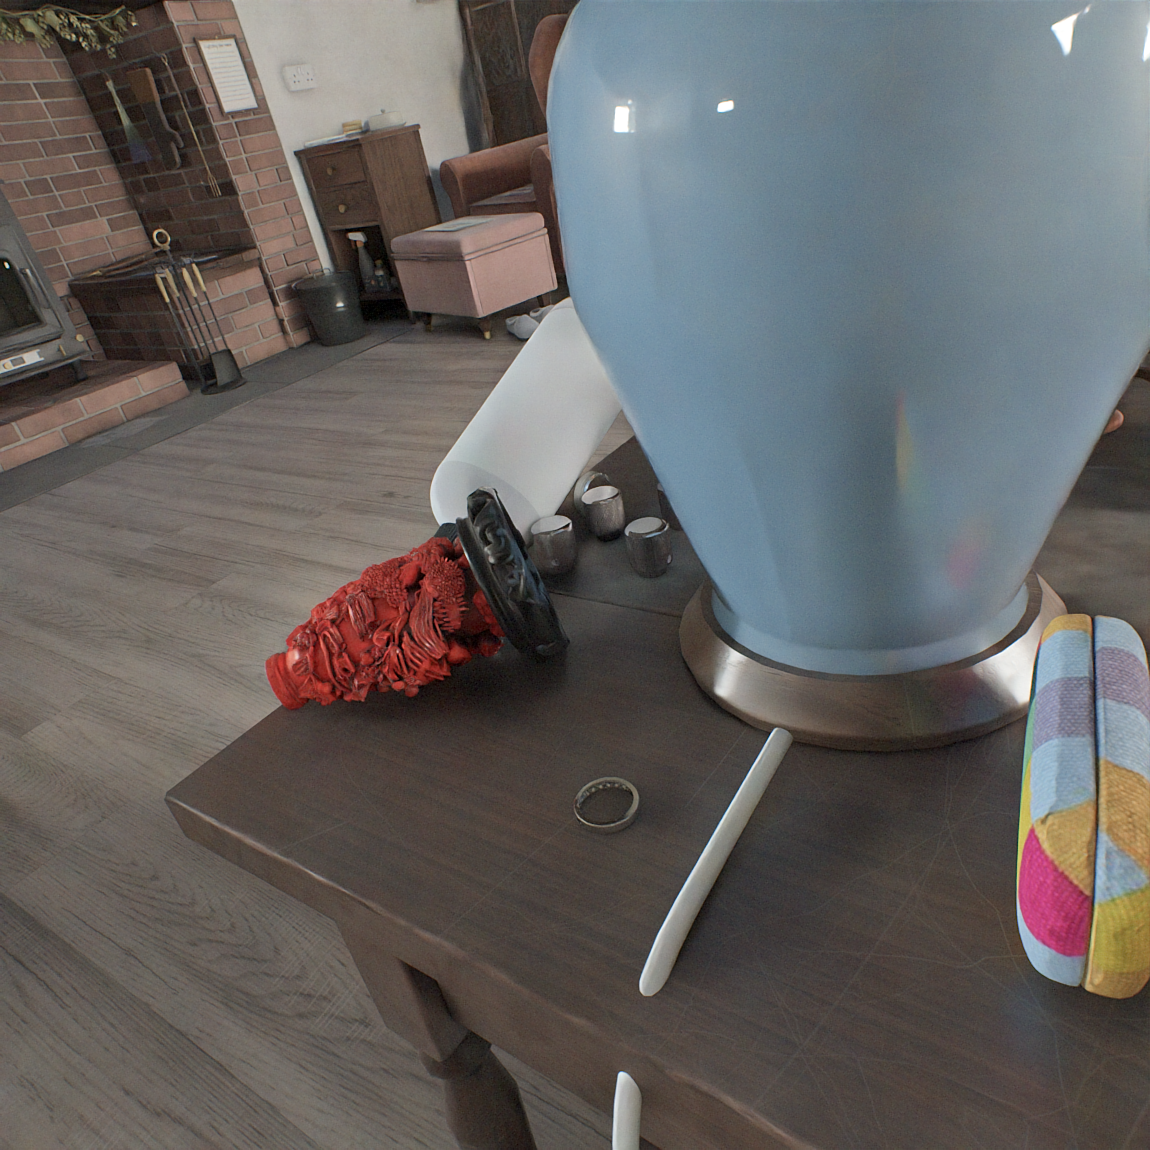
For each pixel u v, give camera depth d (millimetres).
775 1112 186
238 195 3779
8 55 3801
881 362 189
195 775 328
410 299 3804
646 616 361
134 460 2985
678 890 239
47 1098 944
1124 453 401
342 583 1862
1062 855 174
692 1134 296
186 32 3509
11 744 1559
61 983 1068
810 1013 202
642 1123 316
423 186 4007
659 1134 313
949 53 159
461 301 3497
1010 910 215
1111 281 183
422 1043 384
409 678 318
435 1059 385
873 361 189
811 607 257
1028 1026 192
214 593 1942
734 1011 206
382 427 2788
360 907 261
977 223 171
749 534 246
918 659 264
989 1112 179
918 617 252
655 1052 202
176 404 3562
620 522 419
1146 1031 188
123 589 2057
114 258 4204
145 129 3894
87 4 3332
